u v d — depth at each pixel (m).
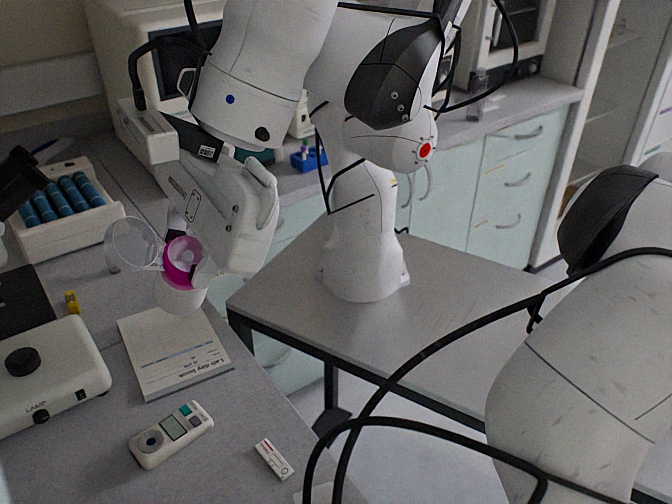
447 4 0.553
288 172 1.498
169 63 1.210
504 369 0.429
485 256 2.222
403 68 0.506
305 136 1.639
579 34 1.926
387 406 2.010
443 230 1.962
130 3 1.258
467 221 2.021
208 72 0.481
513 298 1.088
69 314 1.070
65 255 1.212
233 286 1.519
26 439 0.856
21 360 0.876
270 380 0.948
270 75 0.471
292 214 1.511
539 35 1.947
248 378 0.951
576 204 0.485
